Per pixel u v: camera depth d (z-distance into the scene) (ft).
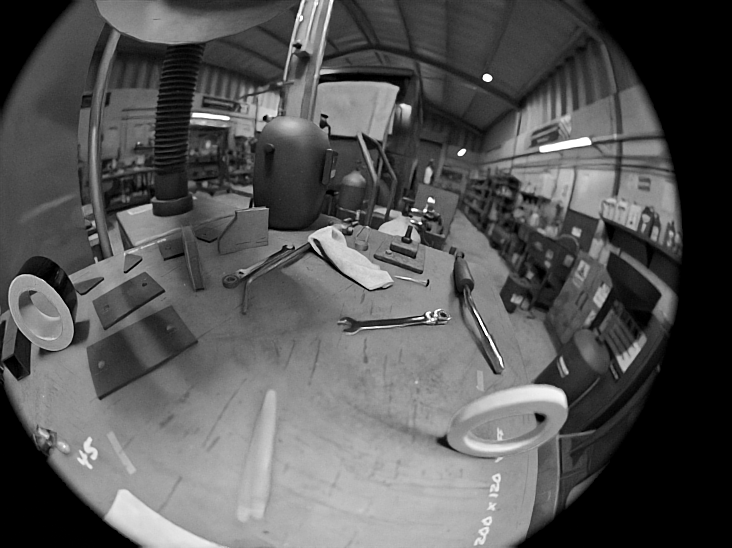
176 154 1.854
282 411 0.470
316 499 0.226
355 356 0.709
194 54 1.257
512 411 0.220
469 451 0.295
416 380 0.611
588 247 3.364
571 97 3.205
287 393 0.531
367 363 0.682
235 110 21.051
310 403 0.511
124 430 0.204
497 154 17.360
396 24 10.083
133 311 0.622
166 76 1.232
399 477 0.282
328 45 15.753
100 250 1.119
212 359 0.577
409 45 12.245
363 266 1.212
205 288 0.911
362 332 0.831
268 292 0.988
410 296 1.120
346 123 5.559
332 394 0.550
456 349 0.751
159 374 0.442
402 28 10.302
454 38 8.390
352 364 0.673
